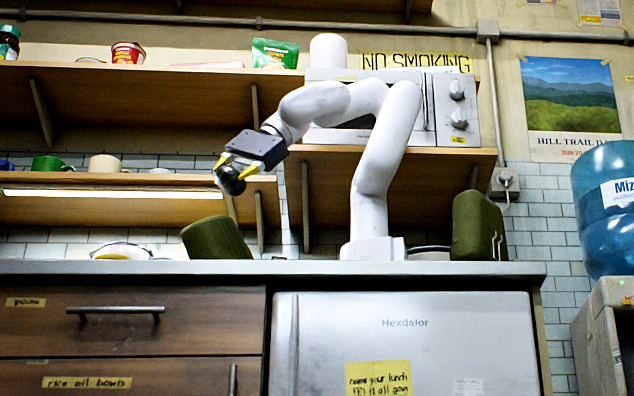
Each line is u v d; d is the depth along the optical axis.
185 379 1.498
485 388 1.549
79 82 2.228
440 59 2.685
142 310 1.508
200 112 2.370
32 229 2.212
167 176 2.070
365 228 1.770
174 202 2.157
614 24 2.861
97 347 1.508
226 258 1.788
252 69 2.246
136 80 2.234
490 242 1.790
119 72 2.203
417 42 2.711
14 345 1.491
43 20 2.568
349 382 1.522
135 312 1.508
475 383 1.551
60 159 2.158
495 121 2.557
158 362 1.508
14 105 2.294
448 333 1.595
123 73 2.207
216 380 1.504
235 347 1.540
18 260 1.541
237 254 1.816
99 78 2.219
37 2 2.600
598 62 2.763
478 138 2.098
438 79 2.178
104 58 2.524
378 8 2.737
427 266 1.640
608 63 2.766
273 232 2.297
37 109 2.252
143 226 2.257
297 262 1.609
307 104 1.821
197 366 1.513
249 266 1.593
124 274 1.554
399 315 1.602
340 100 1.867
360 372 1.534
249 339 1.551
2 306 1.524
